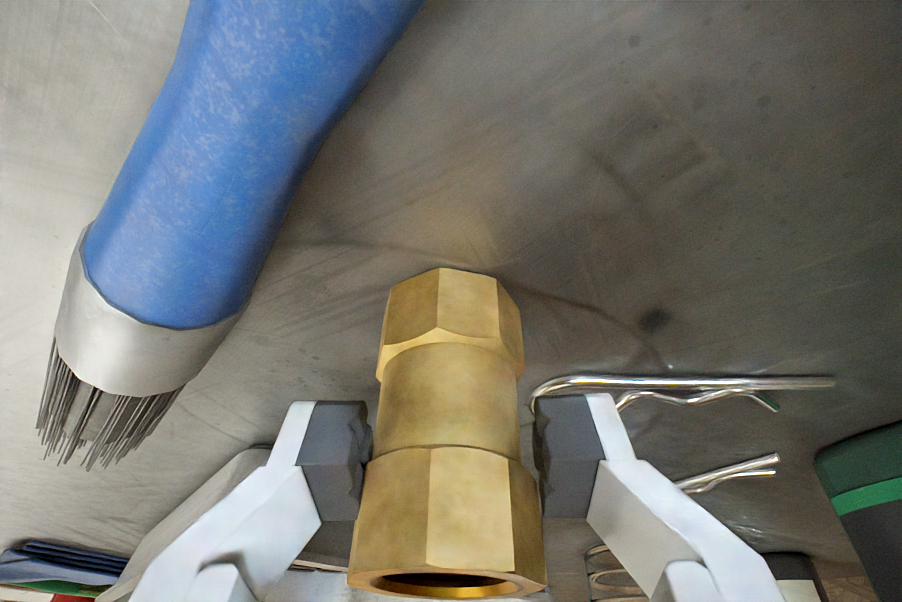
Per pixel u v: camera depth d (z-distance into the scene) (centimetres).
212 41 5.1
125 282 7.5
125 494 26.3
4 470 23.7
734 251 10.5
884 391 15.0
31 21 7.2
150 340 8.3
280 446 8.3
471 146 8.6
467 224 10.1
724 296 11.7
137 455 21.5
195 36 5.2
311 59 5.1
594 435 8.1
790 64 7.3
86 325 8.3
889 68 7.3
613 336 13.1
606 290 11.6
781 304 11.8
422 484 7.8
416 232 10.3
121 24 7.2
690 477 21.3
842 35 7.0
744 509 25.1
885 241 10.1
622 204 9.5
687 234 10.1
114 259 7.4
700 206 9.5
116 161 9.1
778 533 28.6
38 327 13.6
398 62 7.5
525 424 17.7
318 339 13.7
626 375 14.7
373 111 8.1
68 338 8.9
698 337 13.0
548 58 7.4
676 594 5.8
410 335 10.2
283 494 7.7
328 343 13.8
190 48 5.3
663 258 10.7
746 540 30.2
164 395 11.1
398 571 7.4
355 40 5.0
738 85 7.6
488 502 7.8
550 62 7.4
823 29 6.9
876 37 7.0
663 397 15.0
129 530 33.1
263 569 7.7
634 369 14.4
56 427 12.7
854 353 13.4
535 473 21.8
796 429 17.4
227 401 17.0
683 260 10.7
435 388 9.2
